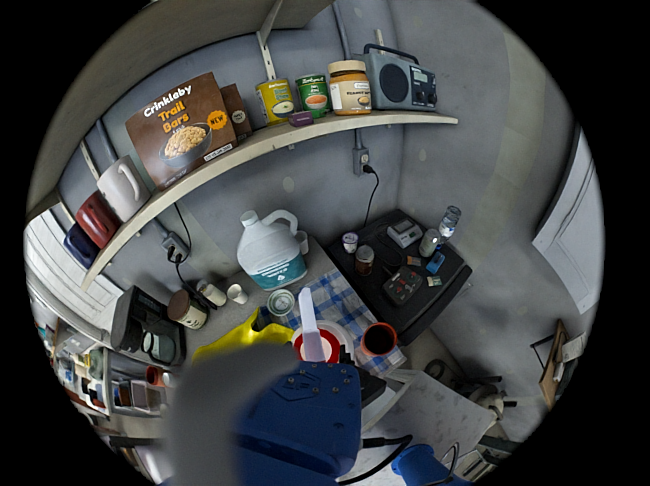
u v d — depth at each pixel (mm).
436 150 485
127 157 122
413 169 655
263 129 322
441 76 249
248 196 484
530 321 205
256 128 363
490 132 234
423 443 129
